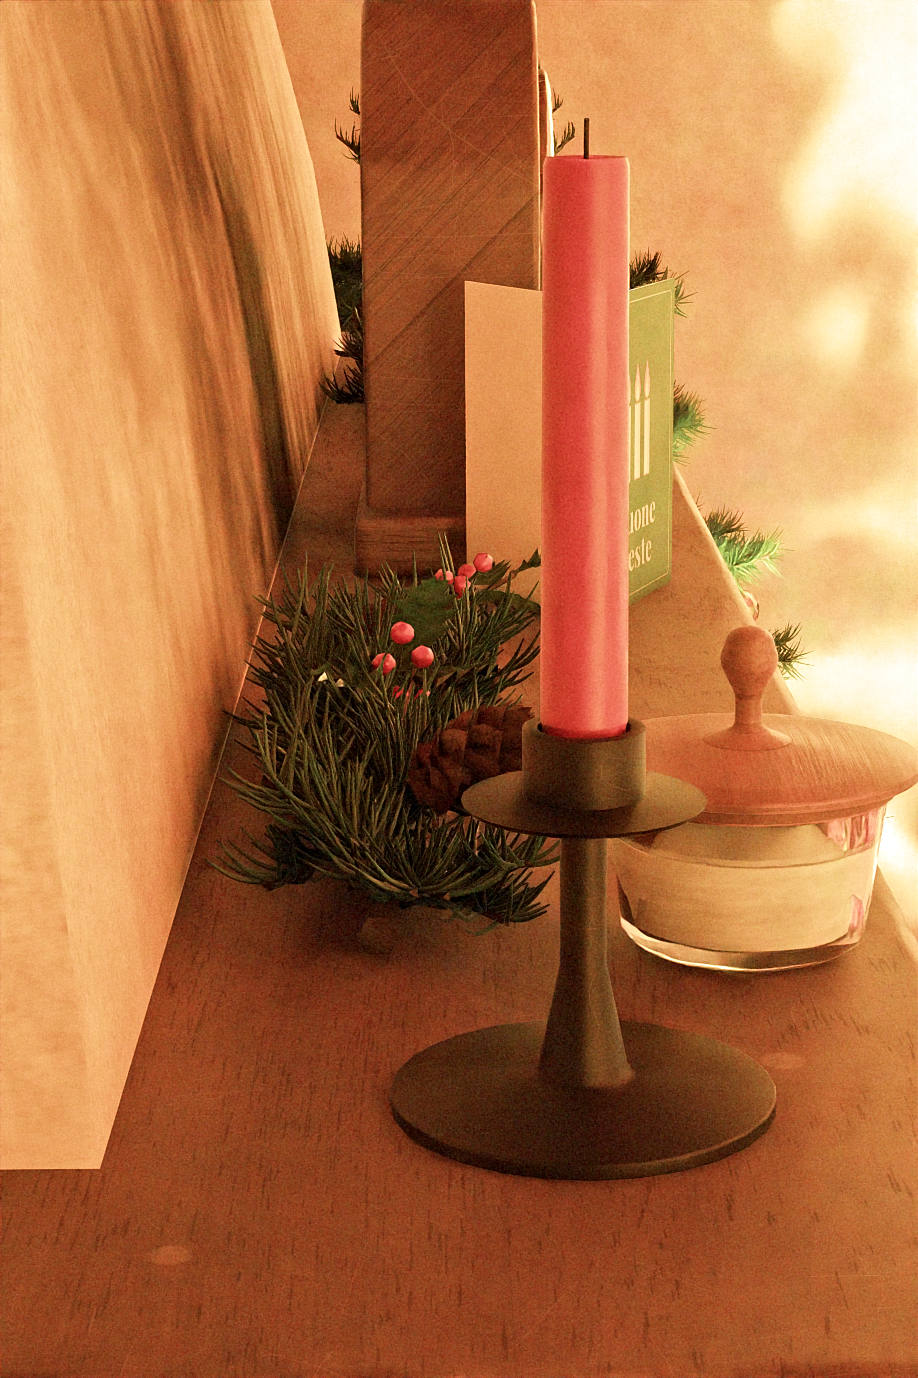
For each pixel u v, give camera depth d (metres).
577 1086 0.699
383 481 1.381
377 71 1.360
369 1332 0.589
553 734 0.682
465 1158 0.674
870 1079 0.726
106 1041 0.707
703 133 3.667
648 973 0.806
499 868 0.800
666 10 3.629
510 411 1.294
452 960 0.818
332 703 0.927
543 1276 0.615
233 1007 0.781
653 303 1.294
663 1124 0.683
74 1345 0.584
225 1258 0.625
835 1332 0.588
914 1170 0.669
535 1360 0.576
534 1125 0.683
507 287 1.281
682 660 1.190
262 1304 0.602
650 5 3.627
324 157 3.672
